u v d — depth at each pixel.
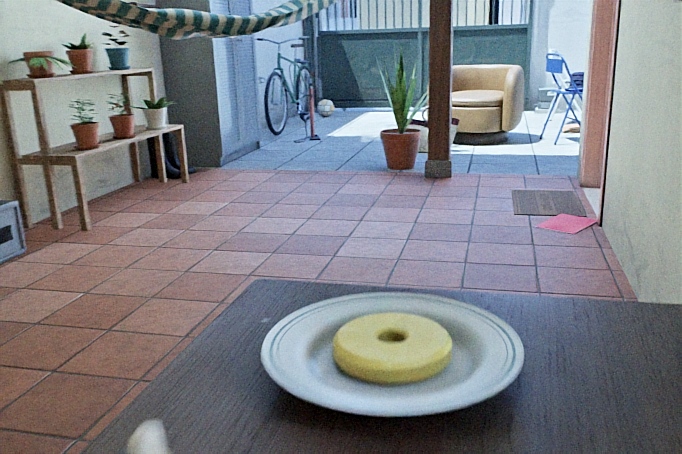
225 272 2.855
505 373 0.428
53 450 1.638
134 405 0.440
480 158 5.239
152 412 0.431
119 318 2.412
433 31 4.346
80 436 1.696
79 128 3.573
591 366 0.471
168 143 4.944
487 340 0.479
